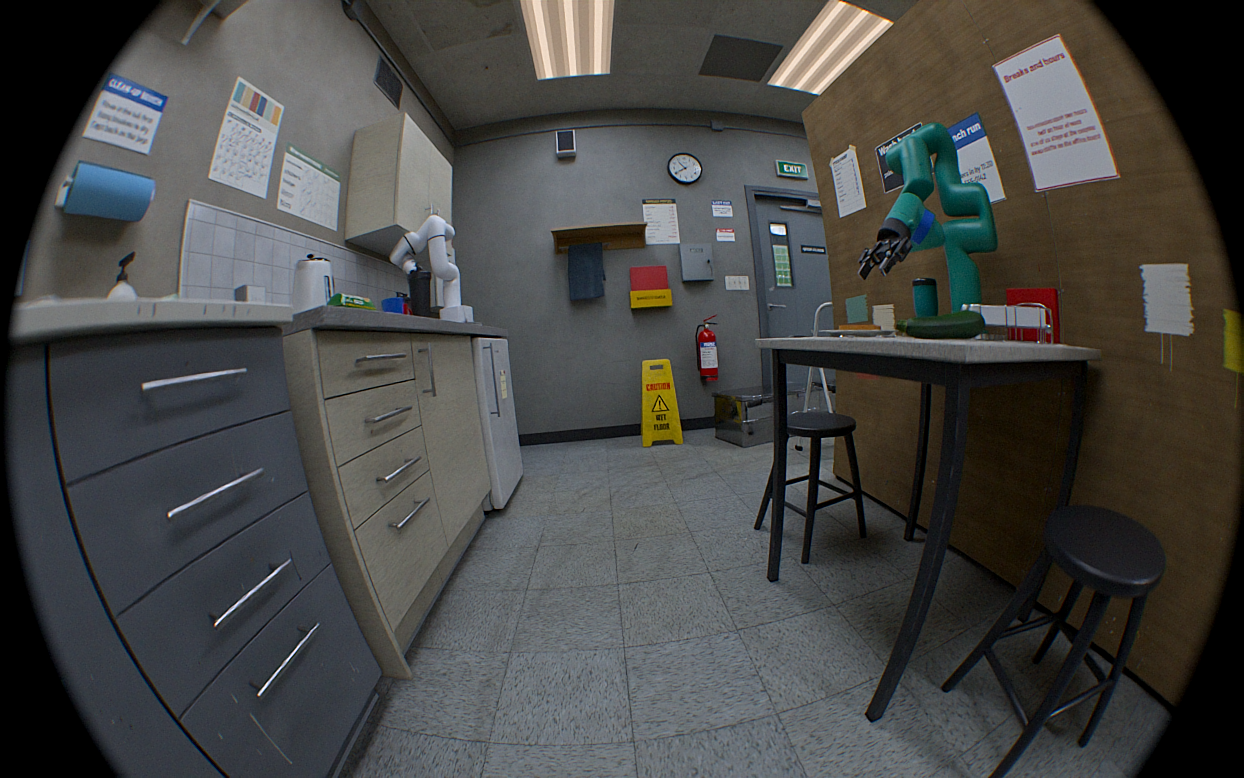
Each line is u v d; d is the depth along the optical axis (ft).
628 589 3.821
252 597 1.073
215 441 1.108
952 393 1.328
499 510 6.108
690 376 10.381
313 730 1.188
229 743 0.588
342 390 2.263
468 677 2.549
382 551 2.532
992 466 2.709
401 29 3.966
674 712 2.198
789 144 9.293
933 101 2.297
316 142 3.229
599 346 10.077
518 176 9.061
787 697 2.147
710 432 10.209
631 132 9.021
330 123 3.392
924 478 3.820
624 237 9.544
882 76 2.835
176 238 1.457
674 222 9.594
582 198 9.321
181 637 0.623
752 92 7.834
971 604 2.385
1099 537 0.849
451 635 3.069
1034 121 1.220
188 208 1.486
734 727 1.983
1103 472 1.326
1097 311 1.283
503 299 9.672
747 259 9.904
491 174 8.982
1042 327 1.318
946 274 3.076
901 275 3.844
